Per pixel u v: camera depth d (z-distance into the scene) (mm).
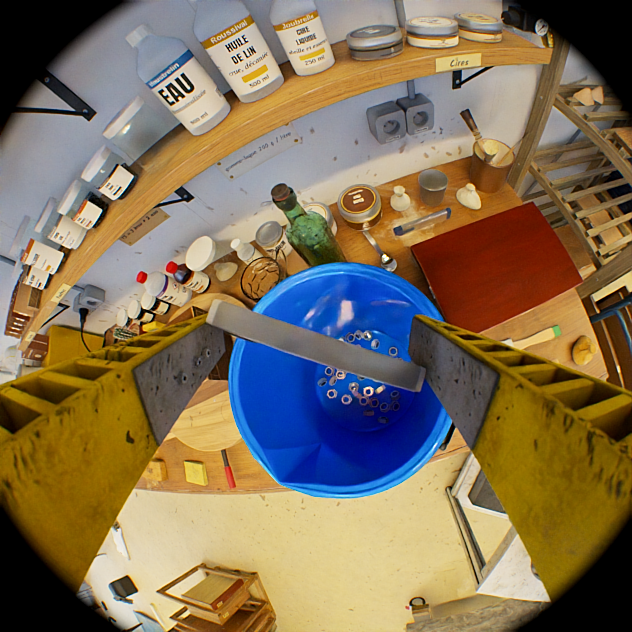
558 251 385
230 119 276
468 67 202
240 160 475
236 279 693
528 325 427
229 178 511
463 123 476
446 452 426
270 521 1273
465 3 189
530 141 474
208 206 567
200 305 623
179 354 64
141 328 708
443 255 470
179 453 615
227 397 529
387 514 1099
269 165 512
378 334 518
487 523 904
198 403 537
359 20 242
